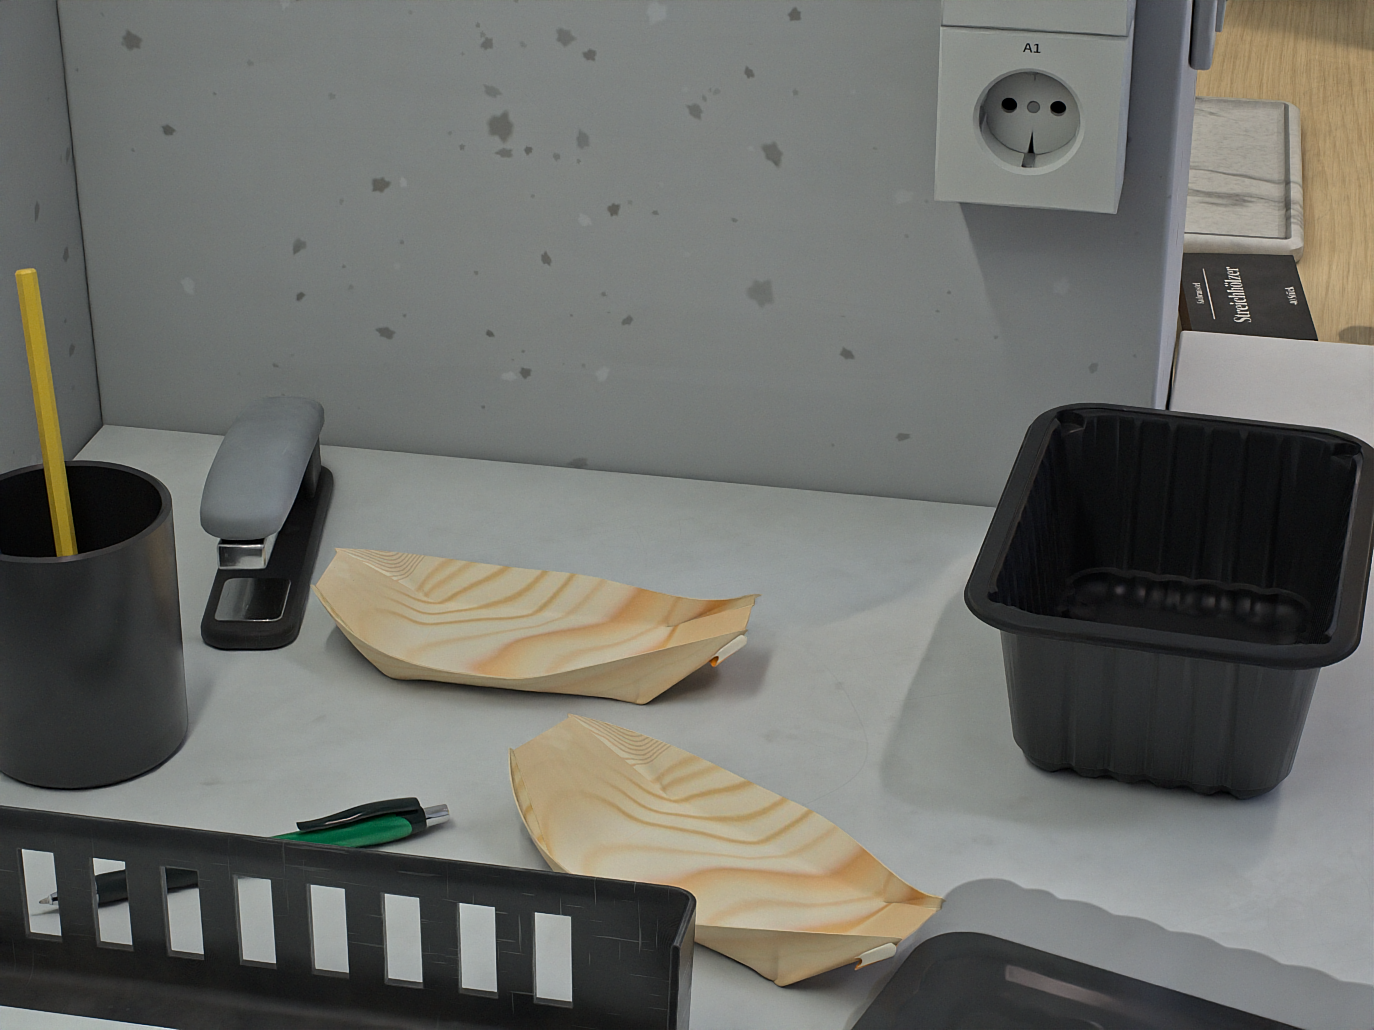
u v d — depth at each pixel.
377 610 1.121
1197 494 1.134
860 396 1.217
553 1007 0.891
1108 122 1.097
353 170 1.218
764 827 1.000
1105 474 1.142
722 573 1.172
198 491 1.239
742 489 1.239
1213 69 1.872
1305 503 1.124
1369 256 1.591
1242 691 0.987
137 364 1.285
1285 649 0.969
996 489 1.223
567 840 0.992
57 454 1.025
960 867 0.987
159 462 1.264
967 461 1.220
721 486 1.241
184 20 1.203
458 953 0.890
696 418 1.238
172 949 0.947
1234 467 1.127
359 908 0.891
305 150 1.219
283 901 0.896
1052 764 1.031
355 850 0.883
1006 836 1.003
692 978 0.932
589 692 1.082
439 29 1.181
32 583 0.988
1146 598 1.148
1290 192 1.640
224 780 1.037
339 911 0.965
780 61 1.156
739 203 1.188
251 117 1.217
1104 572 1.153
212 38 1.204
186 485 1.244
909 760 1.047
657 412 1.241
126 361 1.285
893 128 1.159
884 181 1.170
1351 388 1.327
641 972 0.878
